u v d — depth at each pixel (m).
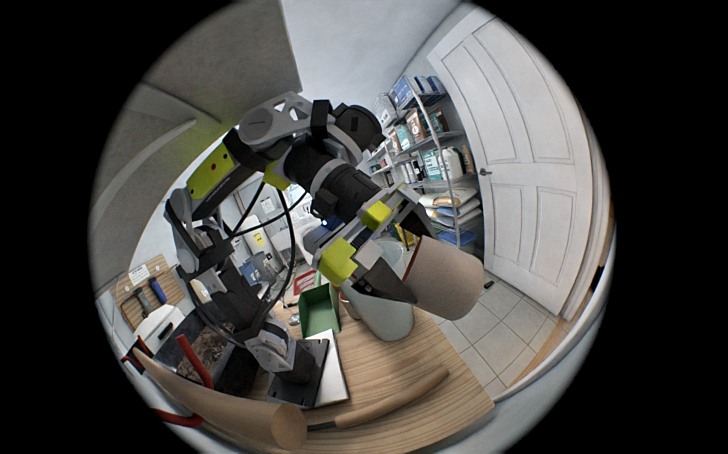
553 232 0.366
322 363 0.261
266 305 0.235
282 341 0.210
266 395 0.202
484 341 0.611
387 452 0.064
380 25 0.347
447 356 0.198
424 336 0.264
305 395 0.188
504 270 0.878
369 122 0.139
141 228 0.115
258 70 0.068
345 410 0.162
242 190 3.100
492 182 0.775
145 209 0.099
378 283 0.113
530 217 0.535
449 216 1.165
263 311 0.219
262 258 2.727
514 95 0.253
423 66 0.754
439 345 0.228
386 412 0.134
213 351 0.333
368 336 0.324
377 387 0.196
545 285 0.443
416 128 1.002
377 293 0.128
